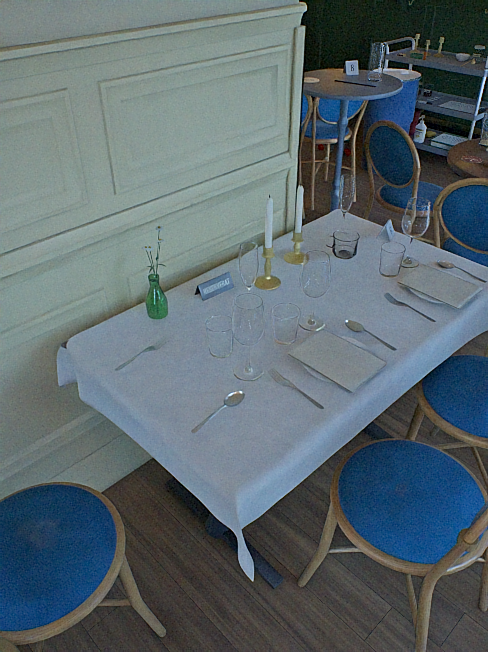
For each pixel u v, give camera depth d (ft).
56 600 3.978
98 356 4.794
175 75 4.863
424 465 4.901
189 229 5.793
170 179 5.335
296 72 5.818
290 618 5.406
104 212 4.977
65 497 4.661
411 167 8.578
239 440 4.038
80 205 4.752
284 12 5.306
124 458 6.619
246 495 3.656
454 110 13.843
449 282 5.564
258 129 5.849
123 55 4.443
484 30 14.450
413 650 5.166
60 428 5.763
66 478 6.091
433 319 5.193
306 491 6.584
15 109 4.050
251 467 3.827
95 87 4.413
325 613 5.443
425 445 5.126
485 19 14.324
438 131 15.432
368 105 13.586
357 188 13.693
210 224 5.977
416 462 4.928
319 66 18.546
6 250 4.485
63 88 4.236
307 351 4.713
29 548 4.280
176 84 4.914
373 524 4.448
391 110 13.301
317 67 18.608
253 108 5.708
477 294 5.516
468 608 5.473
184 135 5.247
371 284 5.702
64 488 4.760
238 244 6.447
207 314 5.297
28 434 5.502
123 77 4.528
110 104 4.555
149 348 4.855
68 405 5.706
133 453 6.697
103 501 4.718
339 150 8.898
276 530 6.173
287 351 4.847
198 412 4.265
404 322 5.175
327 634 5.285
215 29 4.911
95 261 5.140
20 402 5.264
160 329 5.112
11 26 3.825
